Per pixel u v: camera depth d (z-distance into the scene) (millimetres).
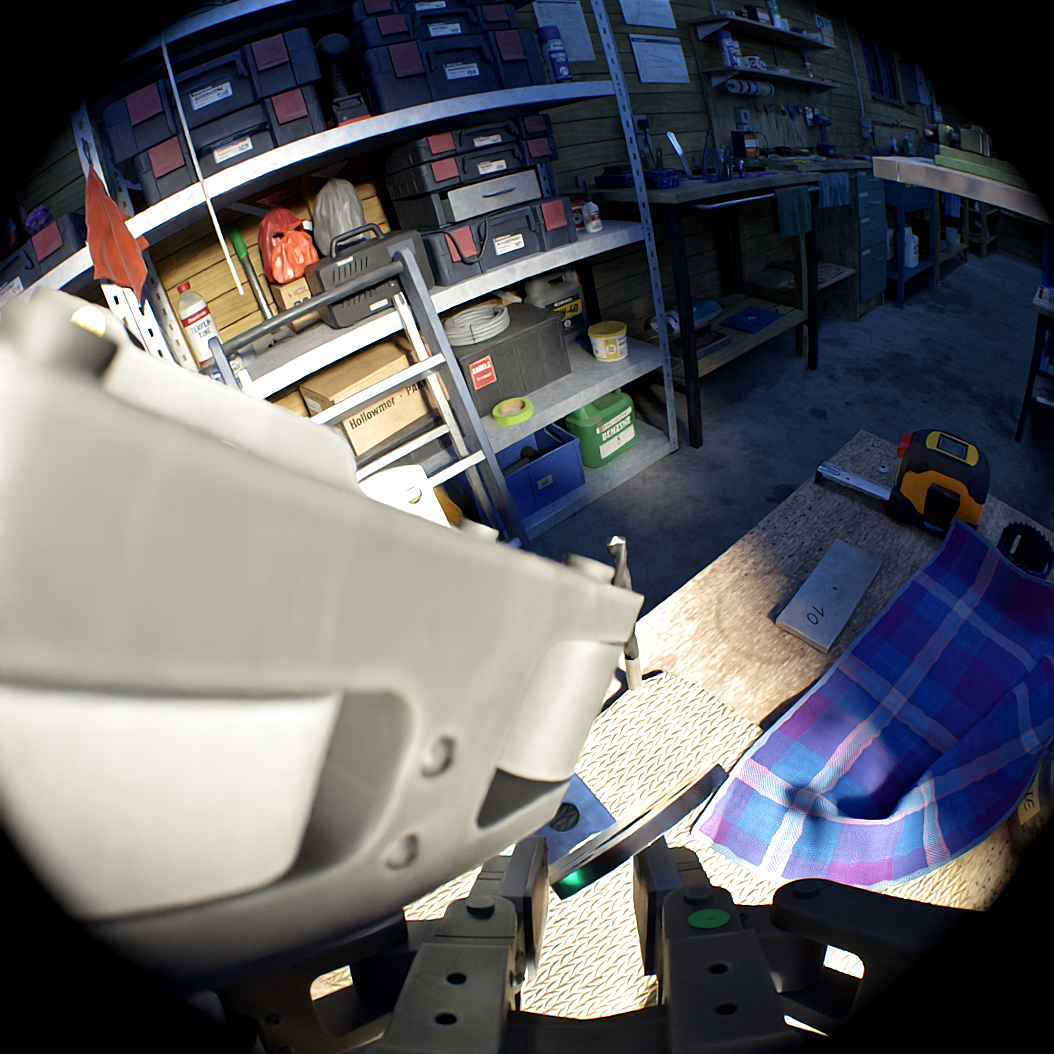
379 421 1300
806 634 294
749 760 246
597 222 1340
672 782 250
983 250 3122
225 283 1272
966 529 284
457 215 1115
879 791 200
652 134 1716
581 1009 165
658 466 1795
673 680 298
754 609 326
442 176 1058
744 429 1852
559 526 1675
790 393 1975
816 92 1957
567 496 1697
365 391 1033
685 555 1463
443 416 1209
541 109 1385
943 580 289
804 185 1545
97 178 588
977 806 169
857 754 218
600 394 1542
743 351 1801
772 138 2003
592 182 1699
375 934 64
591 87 1060
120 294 753
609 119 1597
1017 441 1424
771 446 1743
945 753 199
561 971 183
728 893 71
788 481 1589
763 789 231
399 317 1124
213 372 988
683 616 337
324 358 1072
